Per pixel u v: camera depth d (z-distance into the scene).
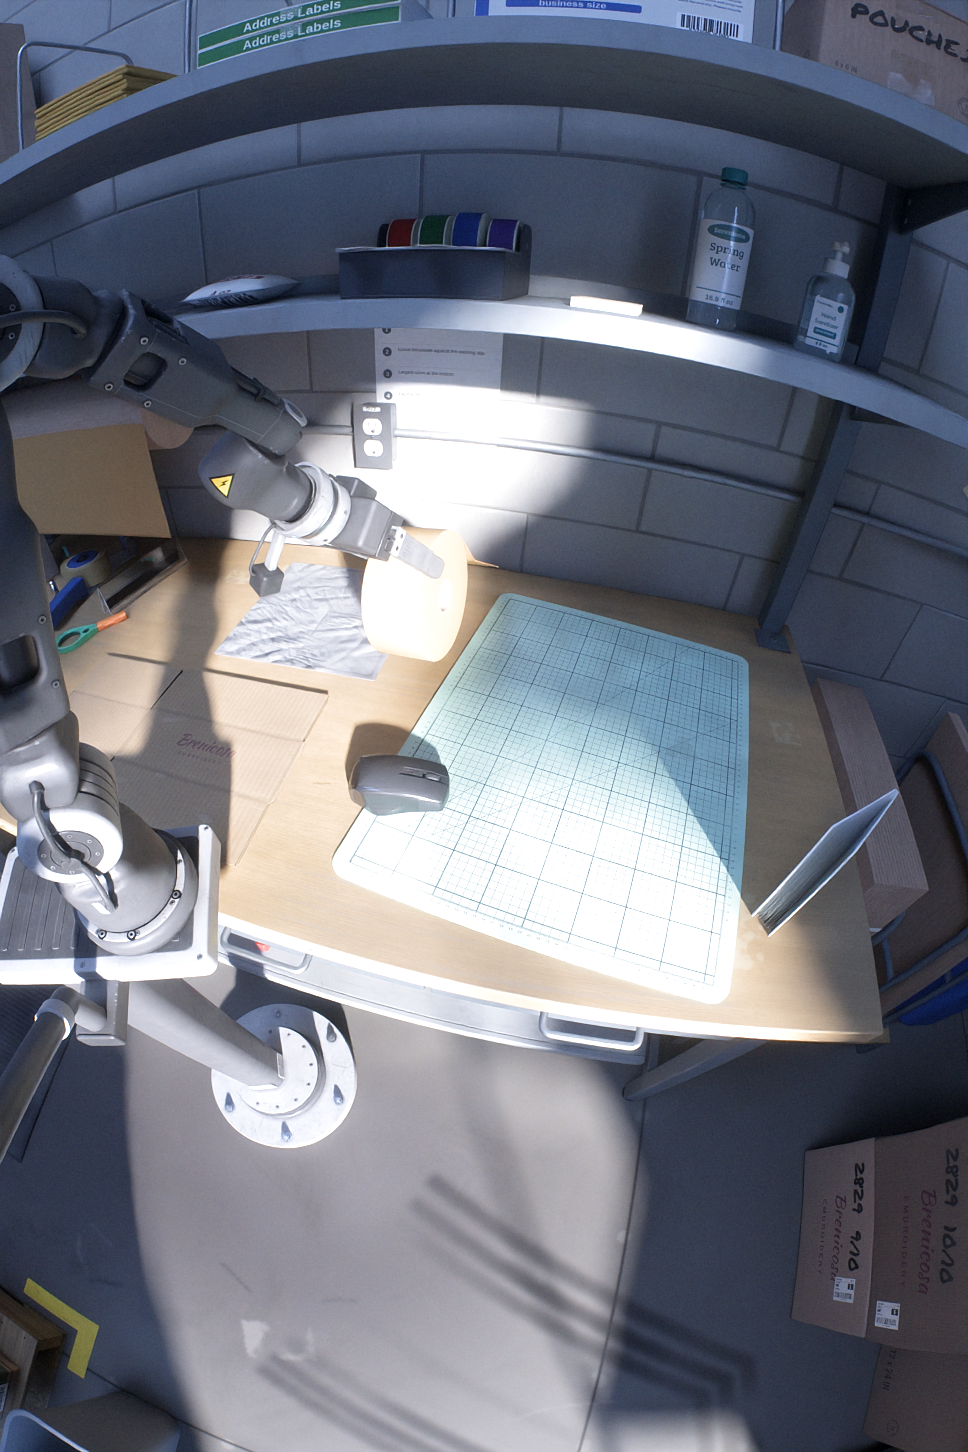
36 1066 0.258
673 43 0.221
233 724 0.716
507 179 0.565
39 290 0.159
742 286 0.486
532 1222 0.925
